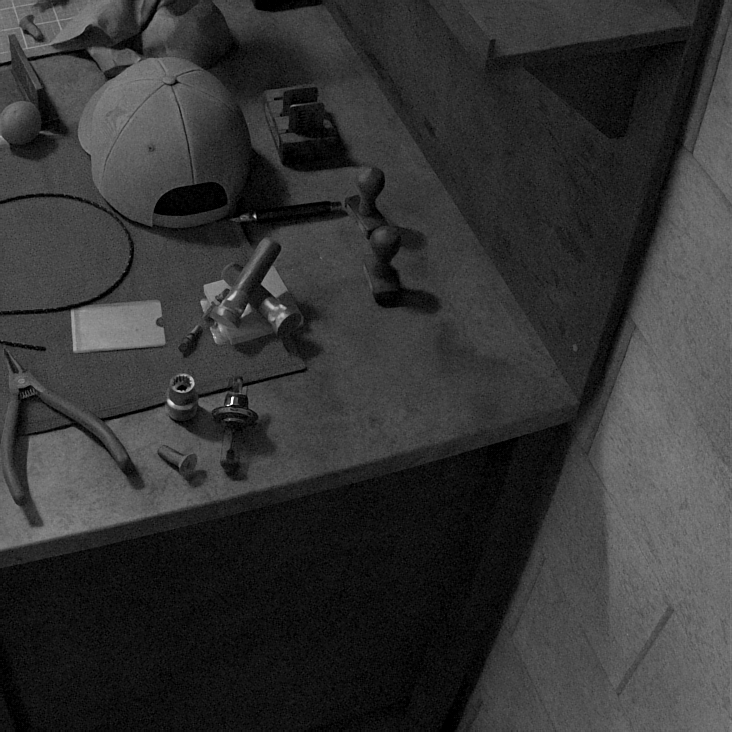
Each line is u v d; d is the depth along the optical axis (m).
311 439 1.159
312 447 1.152
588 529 1.260
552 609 1.380
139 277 1.307
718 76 0.901
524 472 1.265
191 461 1.124
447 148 1.380
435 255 1.334
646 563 1.146
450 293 1.293
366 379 1.211
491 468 1.297
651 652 1.152
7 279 1.304
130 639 1.355
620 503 1.182
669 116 0.941
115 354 1.231
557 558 1.347
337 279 1.309
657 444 1.093
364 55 1.570
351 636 1.515
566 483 1.295
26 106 1.437
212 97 1.340
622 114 0.991
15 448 1.150
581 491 1.263
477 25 0.846
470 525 1.386
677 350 1.034
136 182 1.325
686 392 1.030
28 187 1.408
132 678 1.426
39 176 1.422
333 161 1.445
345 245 1.345
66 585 1.239
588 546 1.266
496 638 1.569
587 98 0.966
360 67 1.576
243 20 1.651
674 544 1.085
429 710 1.675
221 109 1.338
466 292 1.294
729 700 1.006
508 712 1.566
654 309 1.061
